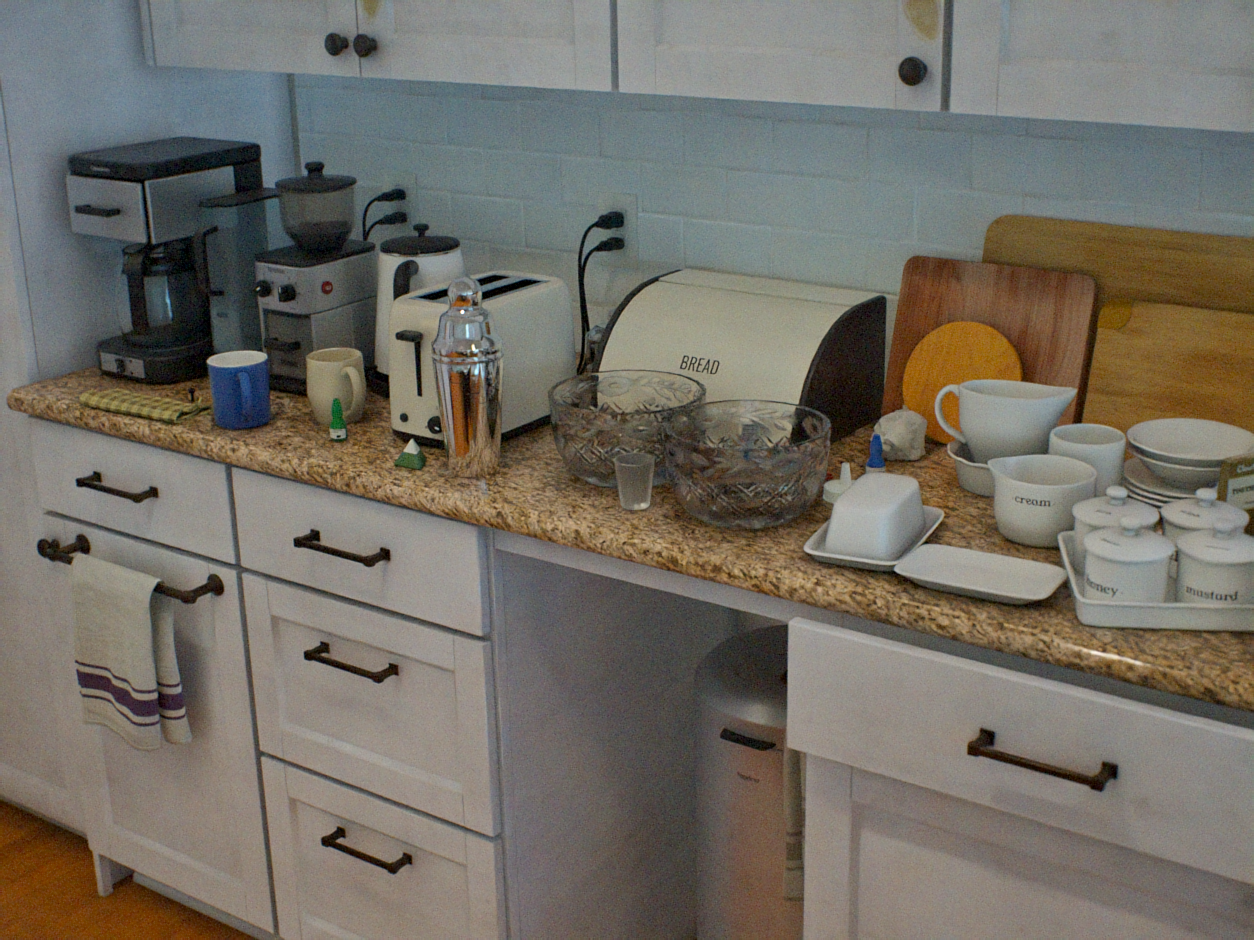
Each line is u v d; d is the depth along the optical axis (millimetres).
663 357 2320
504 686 2218
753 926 2281
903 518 1883
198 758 2619
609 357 2366
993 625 1723
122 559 2574
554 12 2219
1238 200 2087
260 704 2477
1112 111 1827
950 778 1764
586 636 2356
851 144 2371
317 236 2511
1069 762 1677
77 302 2688
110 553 2588
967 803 1815
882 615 1790
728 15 2072
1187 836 1625
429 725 2288
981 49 1892
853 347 2274
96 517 2583
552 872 2388
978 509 2027
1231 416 2074
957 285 2269
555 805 2365
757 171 2471
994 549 1905
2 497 2786
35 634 2844
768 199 2472
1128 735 1631
